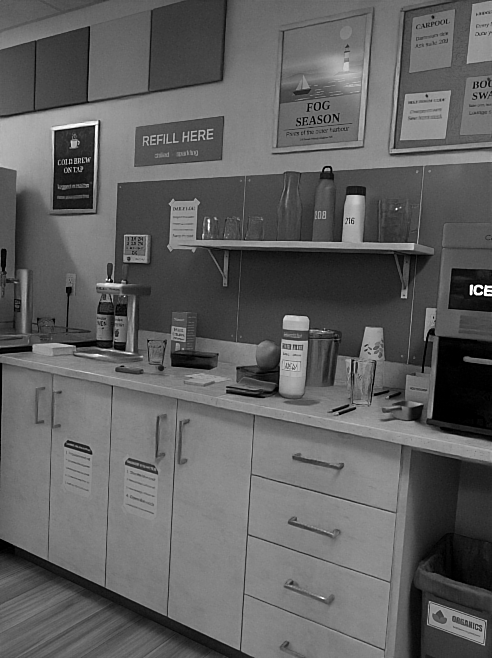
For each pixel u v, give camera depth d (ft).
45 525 7.440
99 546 6.913
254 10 7.753
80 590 7.425
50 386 7.266
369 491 5.040
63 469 7.203
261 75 7.739
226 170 8.109
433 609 5.062
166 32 8.474
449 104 6.424
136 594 6.617
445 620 5.013
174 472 6.235
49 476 7.354
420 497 5.268
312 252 7.442
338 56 7.114
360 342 7.145
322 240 6.820
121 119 9.136
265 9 7.662
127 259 9.050
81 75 9.462
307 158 7.429
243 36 7.863
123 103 9.098
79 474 7.045
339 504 5.199
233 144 8.027
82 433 6.987
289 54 7.473
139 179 8.988
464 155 6.400
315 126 7.321
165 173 8.703
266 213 7.784
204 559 6.060
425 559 5.314
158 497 6.370
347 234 6.671
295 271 7.587
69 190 9.814
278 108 7.580
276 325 7.777
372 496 5.027
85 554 7.053
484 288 4.607
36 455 7.475
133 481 6.562
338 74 7.124
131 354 8.009
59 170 9.926
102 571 6.904
